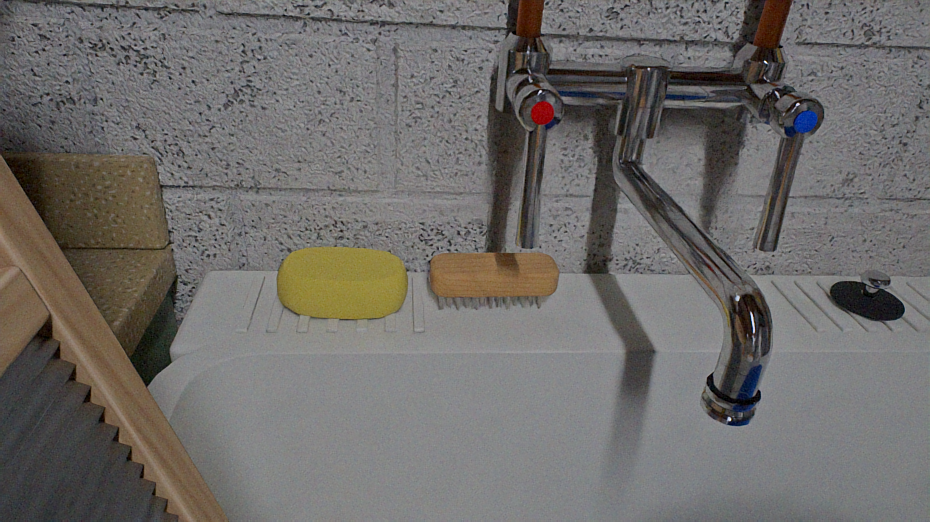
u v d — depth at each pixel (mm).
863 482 535
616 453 495
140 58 433
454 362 441
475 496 502
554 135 487
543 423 474
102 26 423
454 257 482
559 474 499
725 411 310
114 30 423
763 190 528
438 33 447
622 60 430
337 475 478
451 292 466
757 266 566
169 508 321
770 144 507
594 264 550
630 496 518
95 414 280
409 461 479
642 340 462
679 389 471
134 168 451
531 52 407
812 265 571
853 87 490
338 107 461
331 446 465
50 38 423
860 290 523
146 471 307
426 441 471
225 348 424
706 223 540
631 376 461
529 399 462
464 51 450
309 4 426
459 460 483
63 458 258
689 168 511
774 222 419
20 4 415
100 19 424
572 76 422
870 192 538
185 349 427
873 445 516
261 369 428
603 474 504
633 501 521
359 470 478
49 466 253
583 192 513
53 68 432
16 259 247
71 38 428
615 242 541
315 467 473
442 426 466
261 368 428
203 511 339
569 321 480
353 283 442
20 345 238
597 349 449
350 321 462
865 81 488
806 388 482
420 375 443
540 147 384
